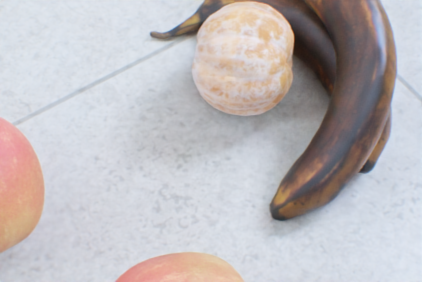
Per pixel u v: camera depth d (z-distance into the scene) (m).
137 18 0.585
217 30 0.500
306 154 0.493
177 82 0.557
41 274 0.479
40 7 0.587
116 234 0.495
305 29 0.549
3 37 0.572
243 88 0.497
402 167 0.527
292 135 0.537
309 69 0.567
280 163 0.526
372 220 0.506
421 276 0.488
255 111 0.517
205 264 0.403
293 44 0.556
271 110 0.547
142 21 0.584
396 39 0.584
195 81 0.513
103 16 0.585
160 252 0.490
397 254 0.495
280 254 0.492
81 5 0.590
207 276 0.395
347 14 0.506
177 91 0.553
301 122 0.543
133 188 0.512
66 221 0.498
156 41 0.575
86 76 0.557
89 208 0.503
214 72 0.500
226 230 0.499
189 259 0.405
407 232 0.503
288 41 0.507
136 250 0.490
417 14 0.597
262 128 0.539
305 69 0.567
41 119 0.537
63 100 0.545
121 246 0.491
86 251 0.488
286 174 0.500
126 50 0.570
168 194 0.511
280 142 0.534
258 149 0.531
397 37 0.585
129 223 0.499
